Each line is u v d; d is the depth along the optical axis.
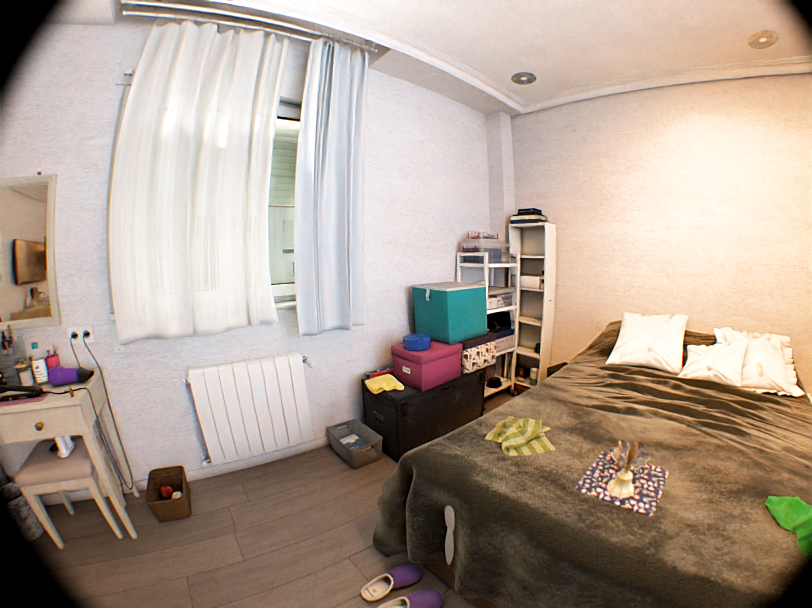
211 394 1.319
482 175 2.675
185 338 1.316
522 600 0.575
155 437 1.185
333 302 1.674
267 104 1.370
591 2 1.028
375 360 2.122
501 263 2.504
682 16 0.890
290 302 1.736
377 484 1.541
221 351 1.452
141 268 1.075
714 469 0.619
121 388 1.072
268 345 1.631
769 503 0.401
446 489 0.822
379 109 1.933
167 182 1.072
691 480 0.613
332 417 1.931
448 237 2.465
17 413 0.488
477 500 0.745
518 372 2.731
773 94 0.961
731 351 1.145
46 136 0.675
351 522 1.234
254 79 1.239
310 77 1.391
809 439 0.536
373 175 1.973
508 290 2.476
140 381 1.147
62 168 0.772
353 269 1.736
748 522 0.386
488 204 2.757
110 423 0.975
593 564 0.469
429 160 2.266
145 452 1.136
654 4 0.890
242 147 1.297
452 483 0.821
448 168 2.400
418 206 2.242
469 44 1.595
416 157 2.184
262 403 1.507
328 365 1.893
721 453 0.676
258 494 1.333
